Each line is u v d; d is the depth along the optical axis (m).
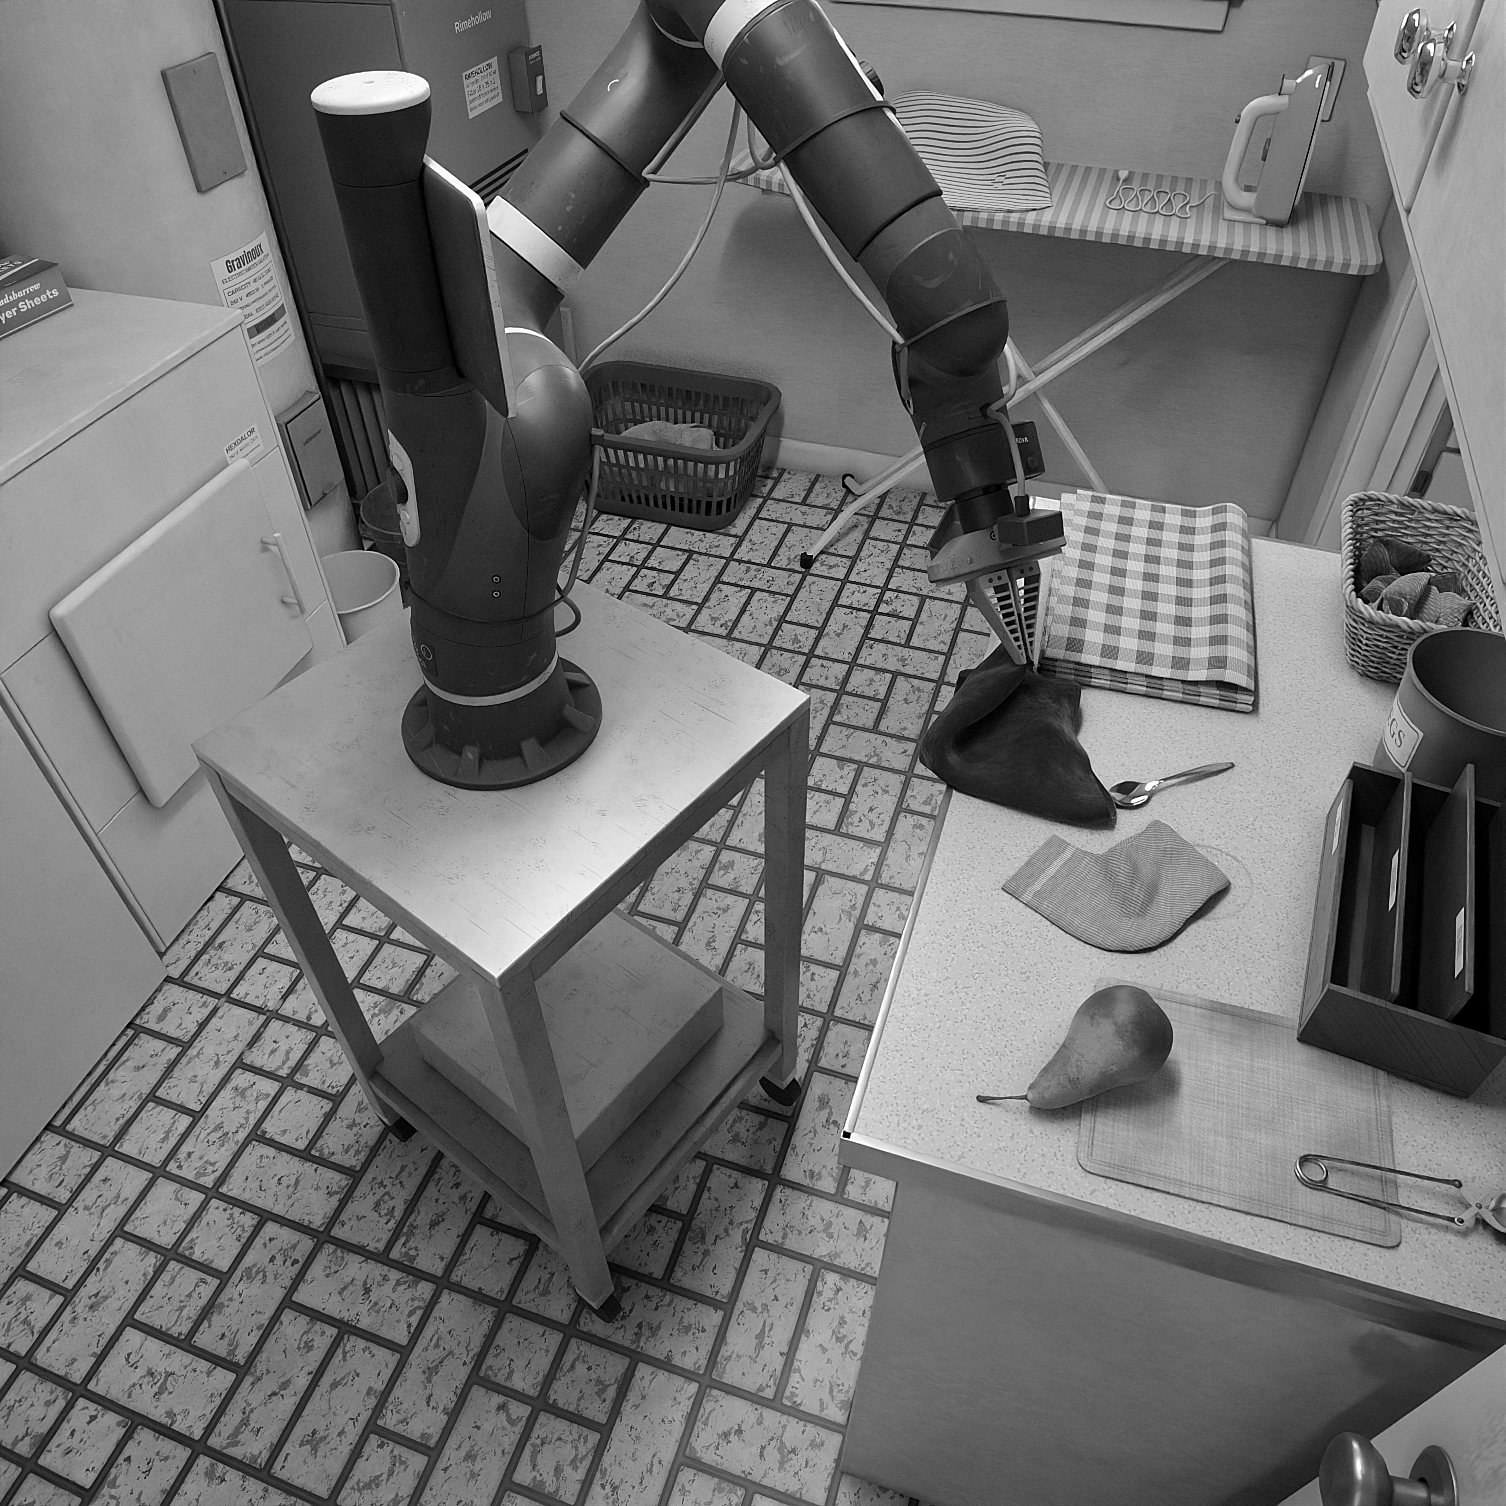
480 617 1.019
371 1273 1.624
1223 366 2.635
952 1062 0.850
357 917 2.088
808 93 0.850
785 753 1.247
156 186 1.910
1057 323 2.696
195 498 1.812
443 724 1.127
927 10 2.336
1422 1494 0.625
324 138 0.773
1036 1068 0.846
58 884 1.690
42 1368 1.523
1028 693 1.086
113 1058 1.876
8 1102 1.680
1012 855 0.995
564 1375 1.525
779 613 2.731
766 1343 1.554
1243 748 1.089
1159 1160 0.789
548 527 0.984
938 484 1.040
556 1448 1.460
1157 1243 0.765
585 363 1.082
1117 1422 1.017
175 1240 1.656
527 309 1.074
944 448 1.019
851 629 2.685
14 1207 1.689
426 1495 1.419
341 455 2.752
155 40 1.801
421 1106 1.578
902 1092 0.833
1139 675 1.131
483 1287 1.610
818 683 2.547
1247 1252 0.744
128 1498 1.411
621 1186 1.494
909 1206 0.849
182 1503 1.408
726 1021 1.674
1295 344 2.548
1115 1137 0.802
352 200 0.794
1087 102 2.357
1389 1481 0.625
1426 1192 0.771
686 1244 1.654
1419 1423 0.672
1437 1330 0.728
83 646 1.651
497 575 0.993
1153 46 2.248
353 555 2.470
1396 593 1.132
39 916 1.667
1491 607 1.128
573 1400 1.502
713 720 1.194
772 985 1.580
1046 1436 1.101
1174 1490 1.096
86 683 1.691
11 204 1.876
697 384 3.062
